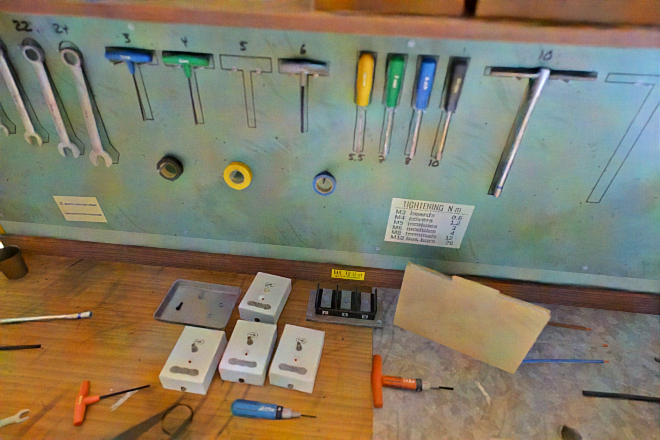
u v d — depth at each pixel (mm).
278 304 1016
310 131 862
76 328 997
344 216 1003
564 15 524
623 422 850
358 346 980
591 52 707
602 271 1031
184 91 833
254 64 782
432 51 732
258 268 1148
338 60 760
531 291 1091
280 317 1046
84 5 540
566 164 849
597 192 885
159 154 941
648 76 723
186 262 1163
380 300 1093
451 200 939
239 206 1018
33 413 823
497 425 833
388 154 878
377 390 861
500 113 793
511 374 932
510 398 884
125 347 957
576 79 722
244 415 812
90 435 791
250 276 1167
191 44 770
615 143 809
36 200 1079
